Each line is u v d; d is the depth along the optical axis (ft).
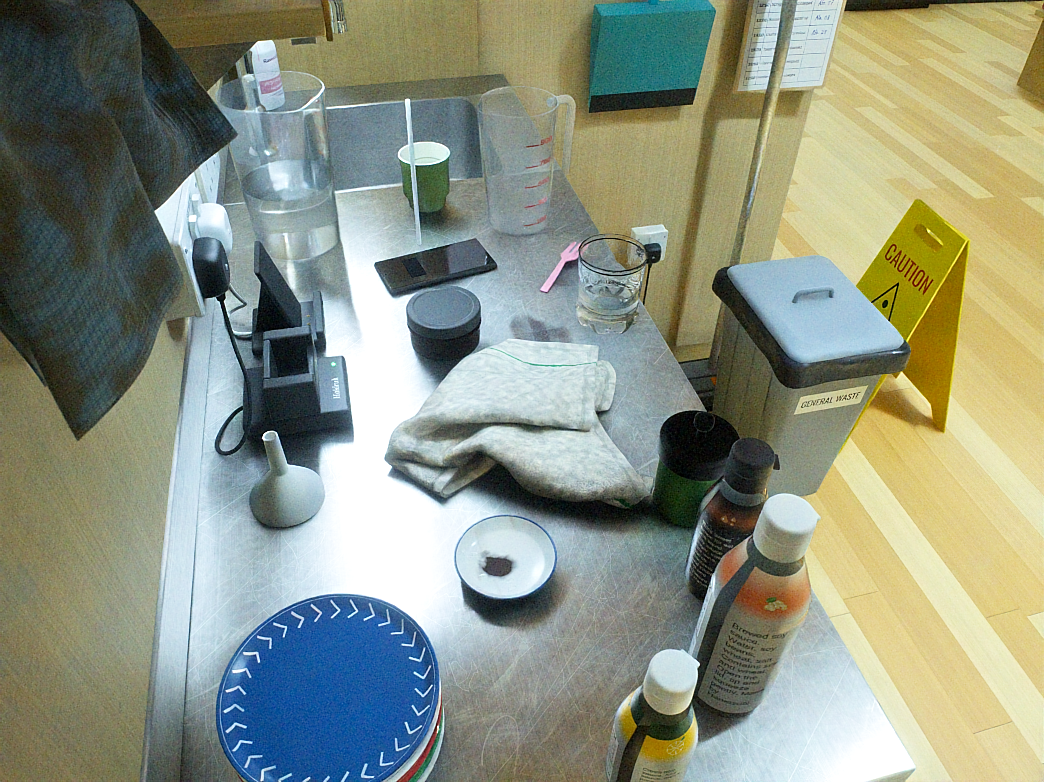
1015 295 8.502
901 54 14.249
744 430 6.077
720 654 1.774
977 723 4.920
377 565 2.274
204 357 2.853
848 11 16.156
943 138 11.523
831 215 9.719
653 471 2.562
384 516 2.408
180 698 1.918
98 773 1.394
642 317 3.181
